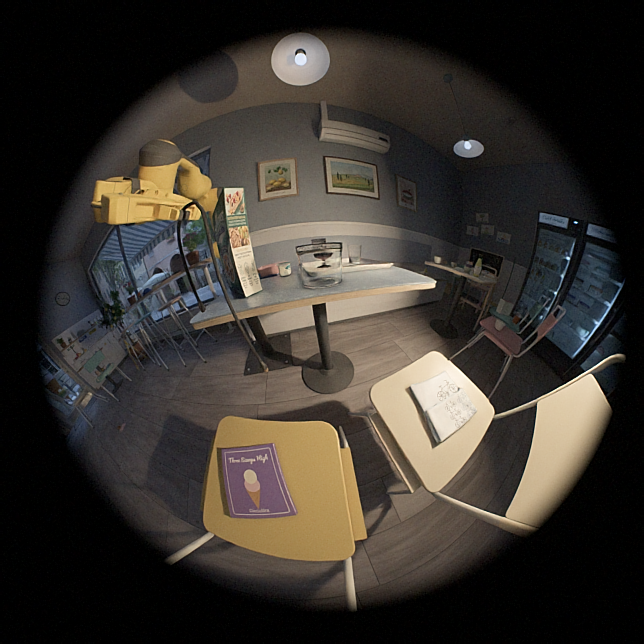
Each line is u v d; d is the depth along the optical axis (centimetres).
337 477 13.8
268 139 39.6
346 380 81.1
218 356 102.6
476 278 50.5
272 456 16.7
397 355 96.9
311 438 22.3
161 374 63.0
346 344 114.3
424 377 33.1
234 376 84.0
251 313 23.9
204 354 103.3
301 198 98.3
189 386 65.0
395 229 139.7
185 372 76.8
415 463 13.1
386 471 30.2
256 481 10.3
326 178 87.7
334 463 16.8
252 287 29.2
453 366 33.3
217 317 21.7
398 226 138.2
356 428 54.1
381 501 16.4
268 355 104.6
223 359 99.5
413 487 8.5
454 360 79.3
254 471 12.3
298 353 107.9
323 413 63.4
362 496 20.6
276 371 91.2
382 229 137.0
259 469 13.1
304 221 114.3
